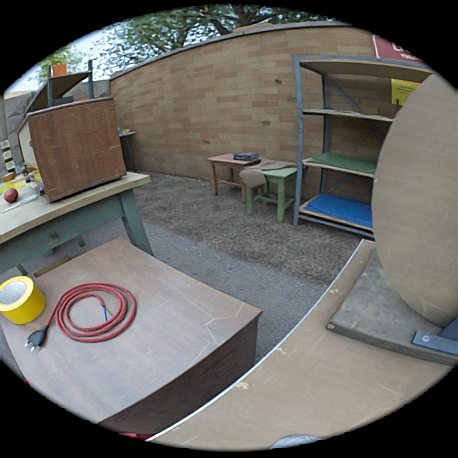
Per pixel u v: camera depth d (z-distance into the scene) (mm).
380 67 811
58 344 278
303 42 1197
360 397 116
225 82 1854
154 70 2202
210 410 122
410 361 136
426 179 111
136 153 3350
